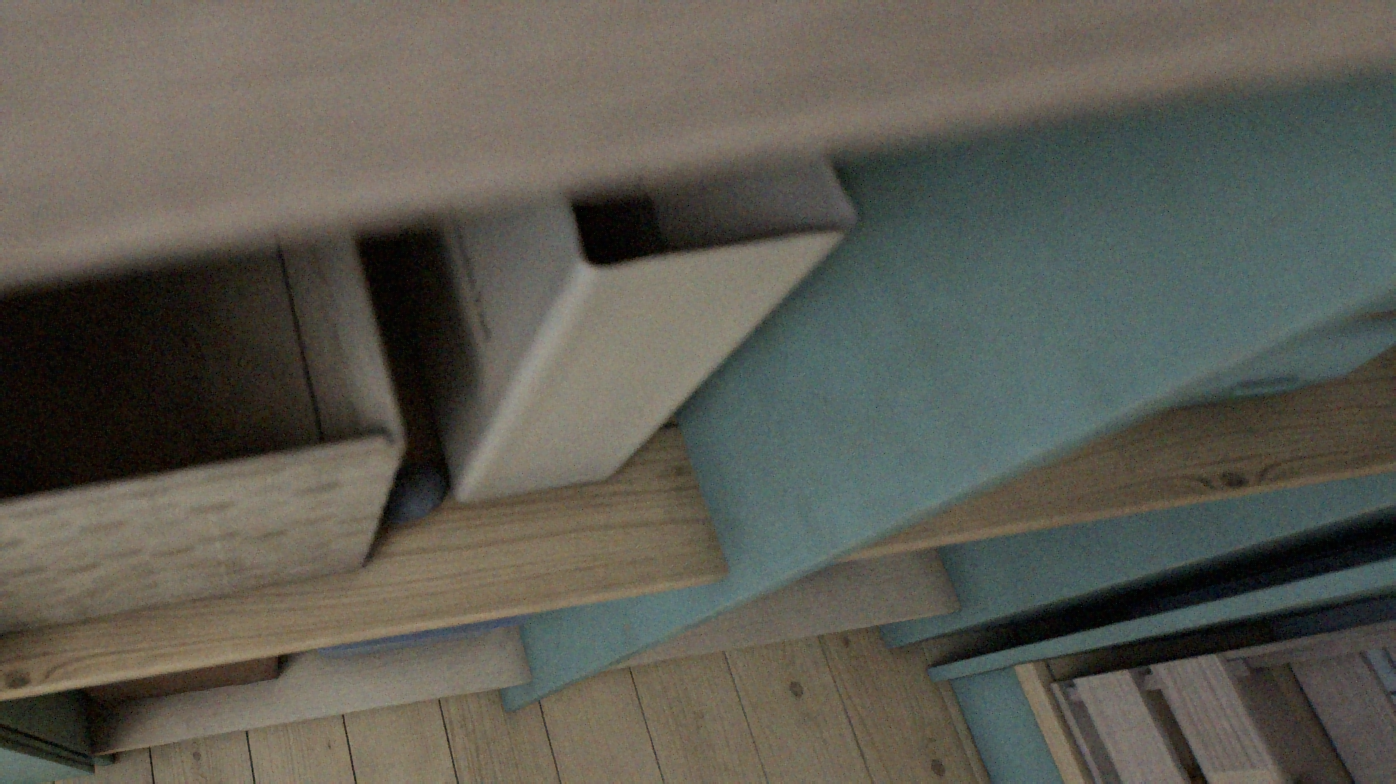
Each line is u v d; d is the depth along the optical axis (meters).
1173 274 0.237
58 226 0.086
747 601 0.479
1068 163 0.260
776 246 0.287
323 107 0.077
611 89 0.081
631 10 0.072
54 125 0.074
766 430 0.422
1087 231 0.258
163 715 0.836
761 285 0.310
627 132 0.086
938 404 0.321
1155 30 0.085
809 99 0.086
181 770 0.937
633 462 0.495
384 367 0.322
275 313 0.525
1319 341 0.431
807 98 0.086
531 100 0.080
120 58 0.069
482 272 0.382
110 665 0.467
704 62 0.079
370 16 0.069
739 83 0.082
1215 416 0.493
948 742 0.924
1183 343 0.238
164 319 0.526
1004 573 0.794
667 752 0.928
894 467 0.346
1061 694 0.798
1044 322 0.276
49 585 0.406
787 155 0.094
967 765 0.916
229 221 0.089
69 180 0.080
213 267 0.537
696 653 0.841
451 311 0.437
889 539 0.477
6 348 0.523
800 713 0.937
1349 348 0.437
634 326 0.323
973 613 0.834
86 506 0.323
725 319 0.330
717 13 0.074
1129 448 0.489
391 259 0.541
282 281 0.532
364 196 0.089
